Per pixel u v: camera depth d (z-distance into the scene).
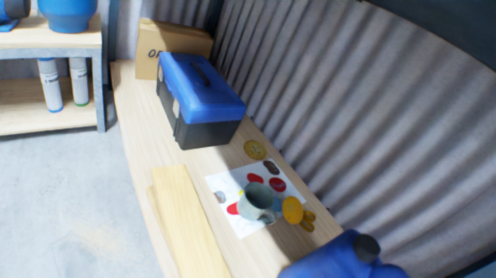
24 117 0.605
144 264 0.497
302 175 0.779
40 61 0.546
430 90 0.407
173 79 0.642
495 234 0.288
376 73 0.516
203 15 1.096
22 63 0.725
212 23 1.075
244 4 0.909
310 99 0.714
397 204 0.493
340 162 0.644
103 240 0.499
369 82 0.535
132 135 0.621
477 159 0.333
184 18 1.062
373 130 0.549
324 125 0.676
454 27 0.232
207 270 0.340
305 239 0.547
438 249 0.404
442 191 0.398
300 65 0.714
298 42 0.714
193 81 0.657
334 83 0.619
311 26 0.669
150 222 0.440
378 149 0.531
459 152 0.365
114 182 0.652
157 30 0.768
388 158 0.516
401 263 0.479
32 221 0.440
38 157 0.586
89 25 0.644
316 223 0.606
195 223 0.407
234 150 0.743
